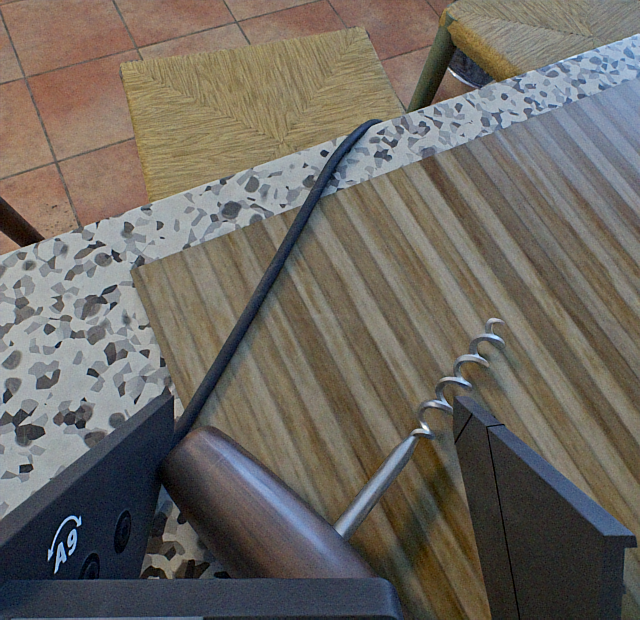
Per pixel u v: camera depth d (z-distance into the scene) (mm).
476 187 188
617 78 221
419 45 1547
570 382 159
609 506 145
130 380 149
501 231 181
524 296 171
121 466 99
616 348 166
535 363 161
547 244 180
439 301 167
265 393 149
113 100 1354
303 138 534
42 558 71
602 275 177
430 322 163
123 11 1494
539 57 609
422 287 168
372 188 183
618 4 669
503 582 100
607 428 154
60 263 162
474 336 163
